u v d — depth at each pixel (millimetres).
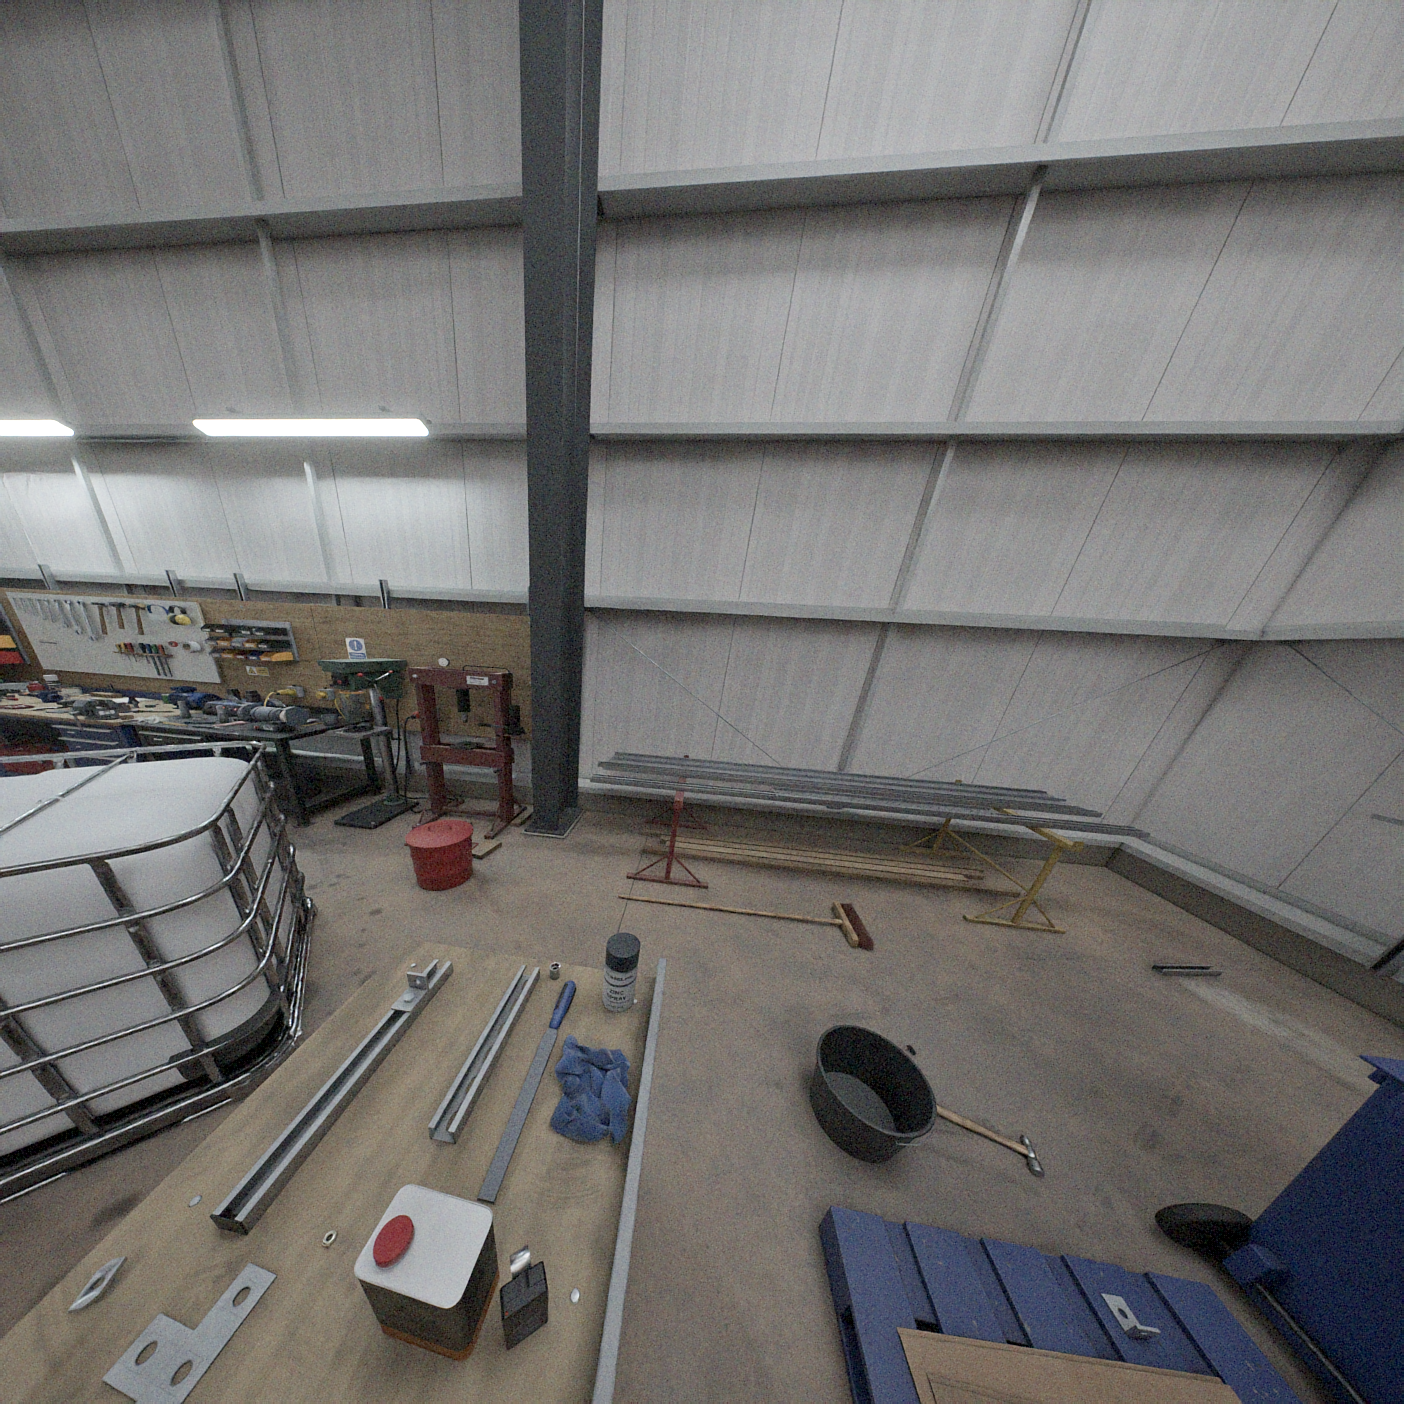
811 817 3047
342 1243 465
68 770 1276
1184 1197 1071
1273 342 1954
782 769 2835
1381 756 1908
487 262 2242
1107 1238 985
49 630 3248
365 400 2577
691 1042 1412
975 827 2893
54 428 2568
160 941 939
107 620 3136
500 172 2100
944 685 2744
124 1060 980
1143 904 2438
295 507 2892
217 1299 421
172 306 2528
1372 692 1961
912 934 2043
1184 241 1874
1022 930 2127
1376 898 1864
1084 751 2781
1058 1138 1189
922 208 1946
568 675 2843
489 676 2503
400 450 2659
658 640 2894
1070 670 2605
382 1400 372
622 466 2520
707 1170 1067
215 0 1928
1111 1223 1012
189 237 2351
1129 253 1910
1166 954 2009
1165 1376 727
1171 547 2300
